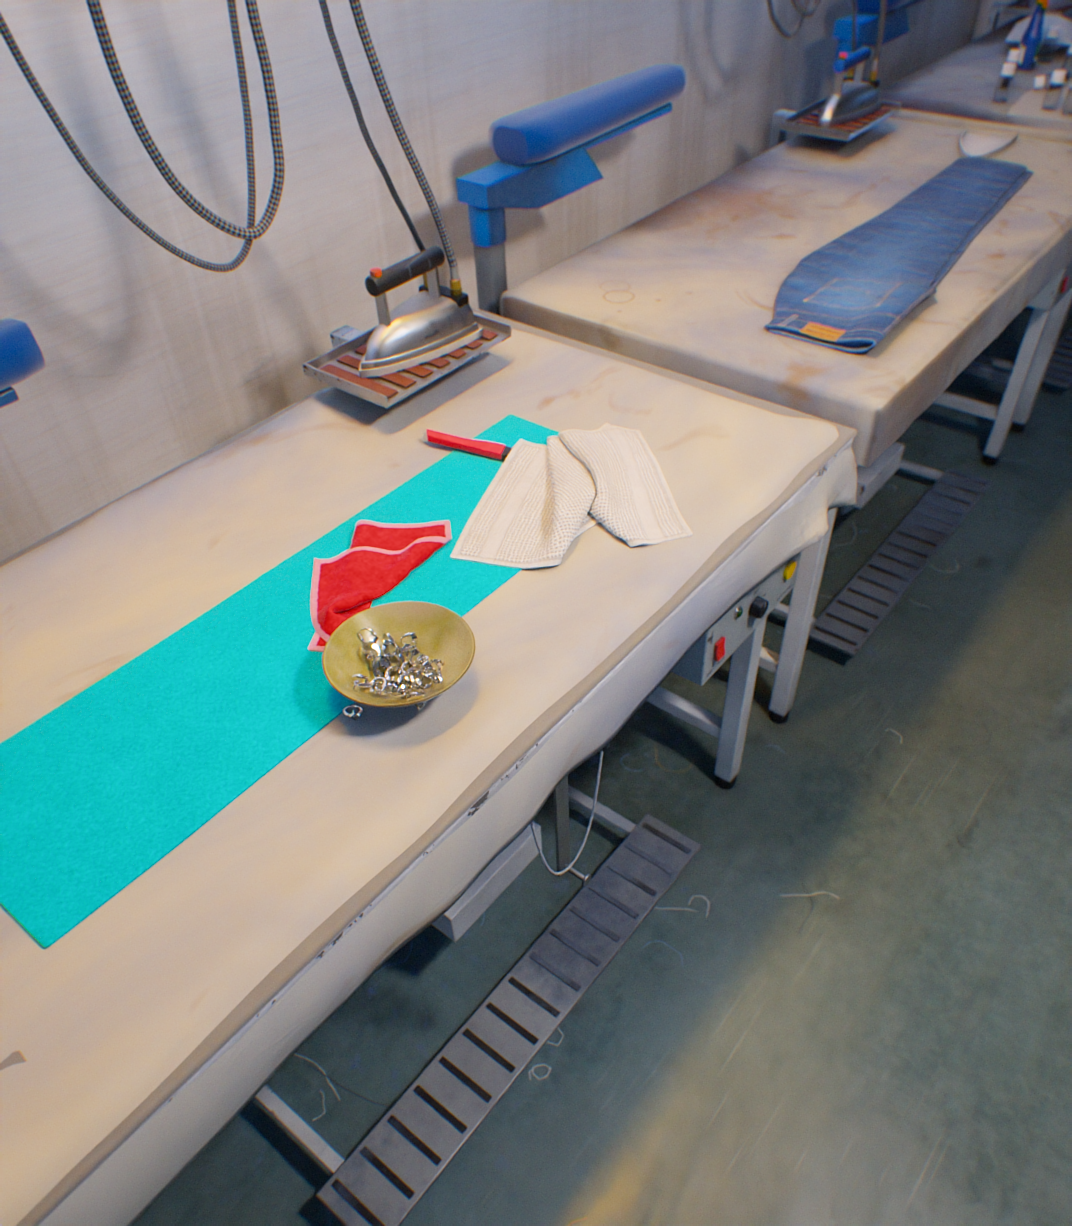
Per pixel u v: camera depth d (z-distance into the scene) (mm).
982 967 1707
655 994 1691
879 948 1741
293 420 1485
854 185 2183
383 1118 1481
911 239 1913
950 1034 1622
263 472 1398
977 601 2420
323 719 1030
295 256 1780
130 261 1535
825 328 1629
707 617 1234
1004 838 1903
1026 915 1779
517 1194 1465
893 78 3494
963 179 2154
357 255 1894
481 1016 1595
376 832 910
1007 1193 1443
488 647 1109
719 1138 1514
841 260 1849
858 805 1974
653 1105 1554
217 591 1201
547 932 1704
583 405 1507
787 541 1363
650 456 1384
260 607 1170
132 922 861
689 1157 1495
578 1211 1445
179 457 1766
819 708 2174
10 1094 752
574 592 1175
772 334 1657
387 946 922
